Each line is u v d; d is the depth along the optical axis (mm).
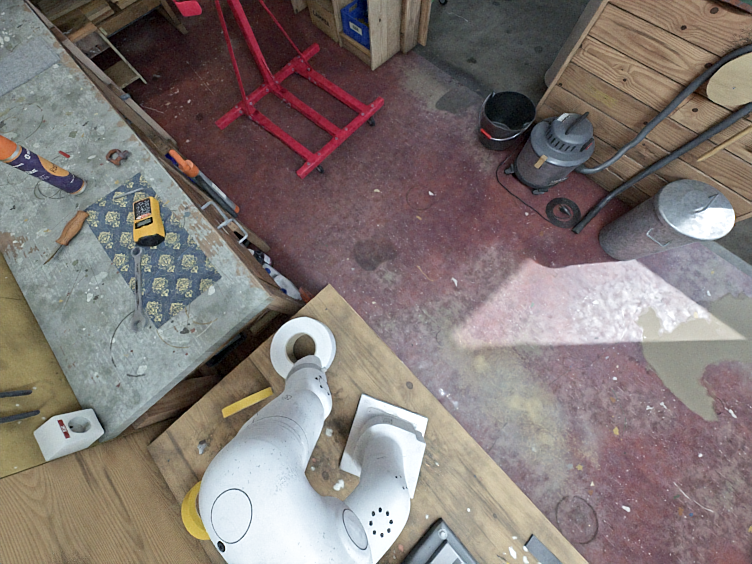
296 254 1720
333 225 1763
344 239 1730
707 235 1179
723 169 1248
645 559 1200
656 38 1125
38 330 649
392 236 1717
